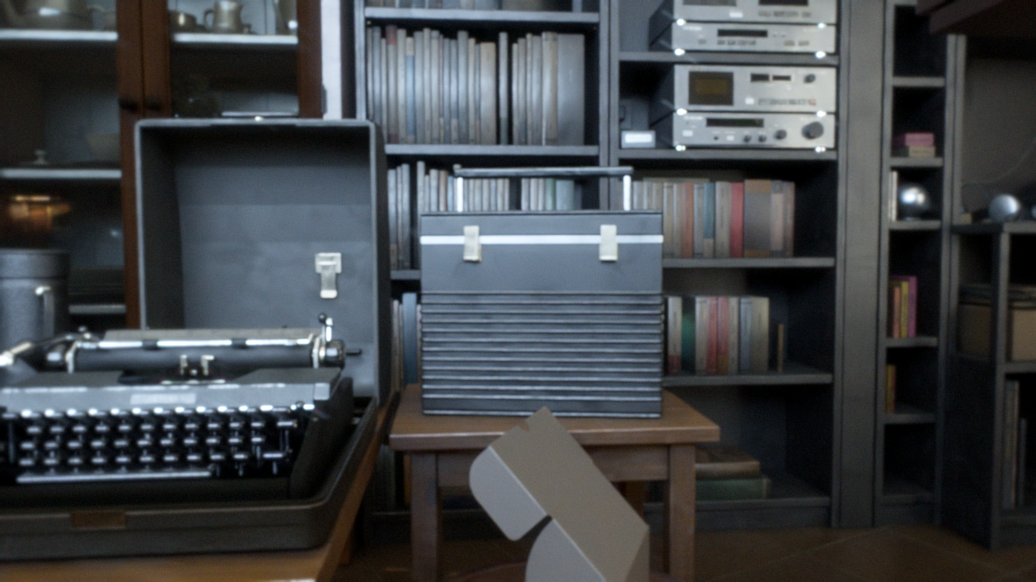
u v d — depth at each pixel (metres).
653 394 1.027
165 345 0.769
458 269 1.041
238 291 1.194
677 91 1.806
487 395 1.048
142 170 1.060
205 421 0.687
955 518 1.876
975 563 1.686
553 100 1.801
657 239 1.014
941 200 1.881
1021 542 1.790
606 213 1.020
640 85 2.059
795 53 1.848
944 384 1.899
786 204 1.889
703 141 1.818
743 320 1.878
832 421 1.885
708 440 0.987
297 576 0.540
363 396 0.984
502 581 0.951
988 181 1.999
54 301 1.034
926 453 1.950
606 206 1.796
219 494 0.583
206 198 1.175
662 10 1.895
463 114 1.785
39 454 0.650
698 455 1.956
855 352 1.877
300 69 1.618
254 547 0.574
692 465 1.013
